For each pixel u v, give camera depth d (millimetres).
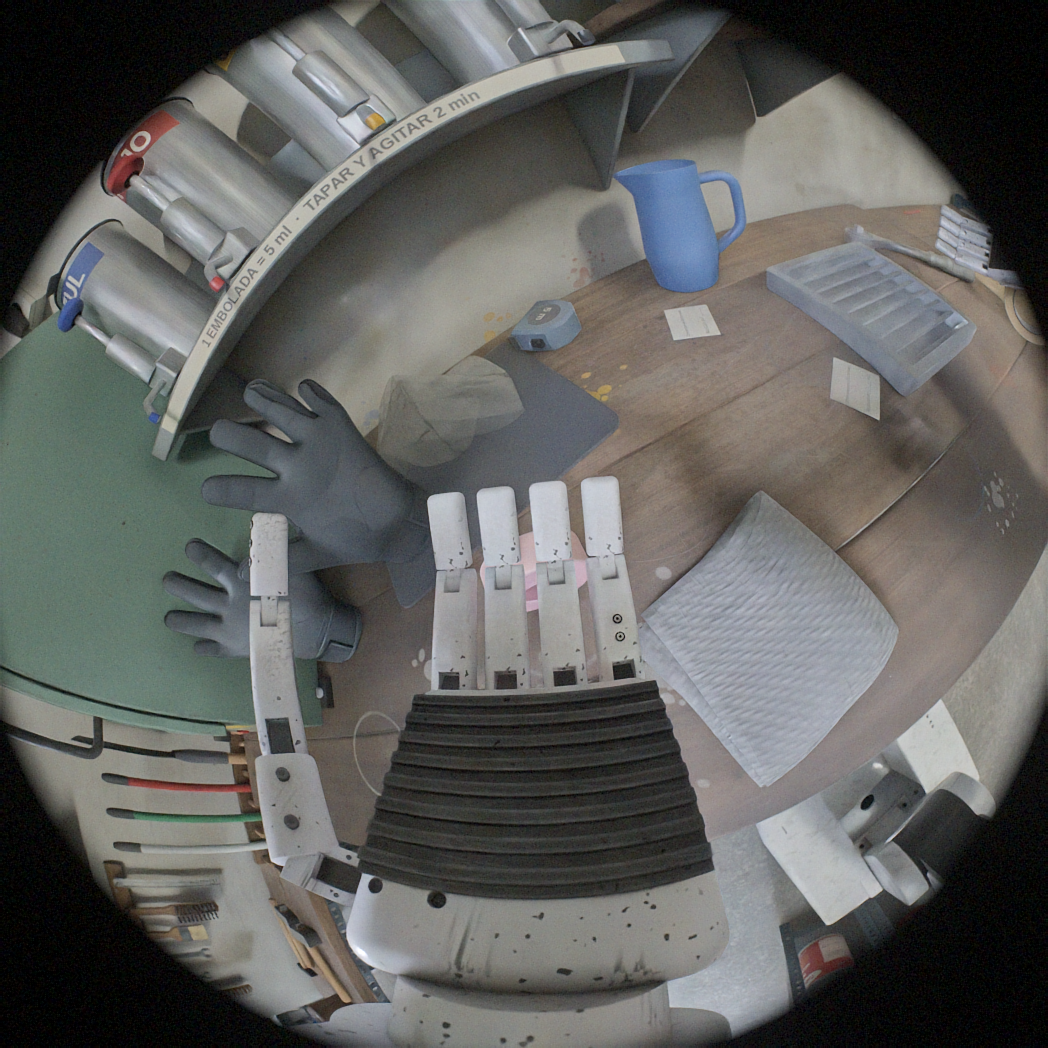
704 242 212
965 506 81
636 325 295
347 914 429
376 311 326
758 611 154
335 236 226
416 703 83
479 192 233
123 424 163
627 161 212
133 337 116
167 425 177
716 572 177
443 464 340
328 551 228
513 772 61
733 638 158
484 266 319
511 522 119
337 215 164
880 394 144
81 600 91
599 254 330
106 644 103
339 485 220
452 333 389
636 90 104
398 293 317
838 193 173
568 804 52
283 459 186
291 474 192
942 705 195
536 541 120
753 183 214
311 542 219
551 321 306
